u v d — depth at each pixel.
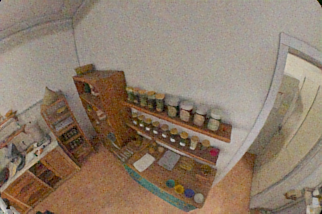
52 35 1.029
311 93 0.396
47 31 0.909
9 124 0.660
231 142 0.688
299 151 0.457
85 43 1.245
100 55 1.139
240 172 1.482
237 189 1.224
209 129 0.623
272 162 0.937
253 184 1.143
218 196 1.222
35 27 0.674
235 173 1.497
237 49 0.414
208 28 0.444
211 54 0.514
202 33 0.478
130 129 1.340
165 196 1.009
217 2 0.329
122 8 0.638
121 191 1.431
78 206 1.033
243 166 1.568
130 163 1.060
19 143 0.843
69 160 1.461
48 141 1.170
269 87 0.383
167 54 0.673
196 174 0.826
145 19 0.608
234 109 0.578
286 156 0.658
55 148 1.213
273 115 1.180
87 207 1.067
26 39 0.629
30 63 0.870
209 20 0.414
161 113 0.805
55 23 0.960
